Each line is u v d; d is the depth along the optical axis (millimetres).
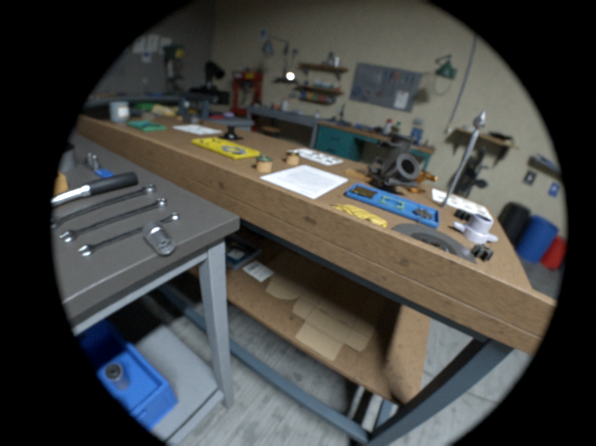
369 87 3073
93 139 802
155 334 865
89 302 226
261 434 781
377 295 956
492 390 1034
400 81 2851
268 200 433
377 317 854
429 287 338
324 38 3094
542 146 2275
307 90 3542
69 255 251
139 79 3243
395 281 362
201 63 4070
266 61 3676
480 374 368
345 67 3130
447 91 2639
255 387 938
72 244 270
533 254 2445
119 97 2590
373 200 581
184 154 512
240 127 2042
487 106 2472
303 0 2976
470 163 2458
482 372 365
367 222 358
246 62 3864
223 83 4285
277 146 1028
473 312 314
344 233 376
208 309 513
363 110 3253
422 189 808
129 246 295
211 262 432
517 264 456
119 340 704
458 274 307
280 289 889
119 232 316
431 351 1242
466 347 408
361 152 3398
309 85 3494
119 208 370
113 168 517
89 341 668
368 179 781
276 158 837
